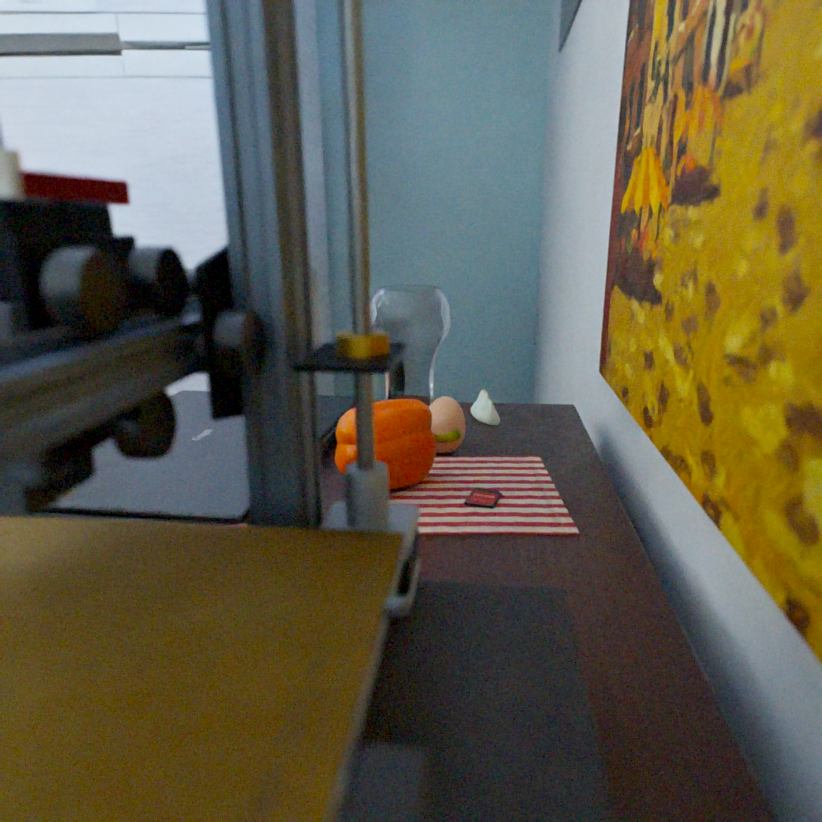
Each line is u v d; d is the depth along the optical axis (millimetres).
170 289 218
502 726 216
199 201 1143
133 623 186
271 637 179
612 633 346
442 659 249
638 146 531
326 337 1841
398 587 265
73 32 1077
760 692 328
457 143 1745
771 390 273
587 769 200
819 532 233
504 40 1665
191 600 197
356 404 264
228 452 564
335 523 279
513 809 186
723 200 335
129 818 126
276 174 228
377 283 1876
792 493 253
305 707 153
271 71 221
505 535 456
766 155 285
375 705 226
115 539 237
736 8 329
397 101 1735
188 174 1131
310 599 196
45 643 178
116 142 1120
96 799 130
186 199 1142
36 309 179
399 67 1711
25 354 164
